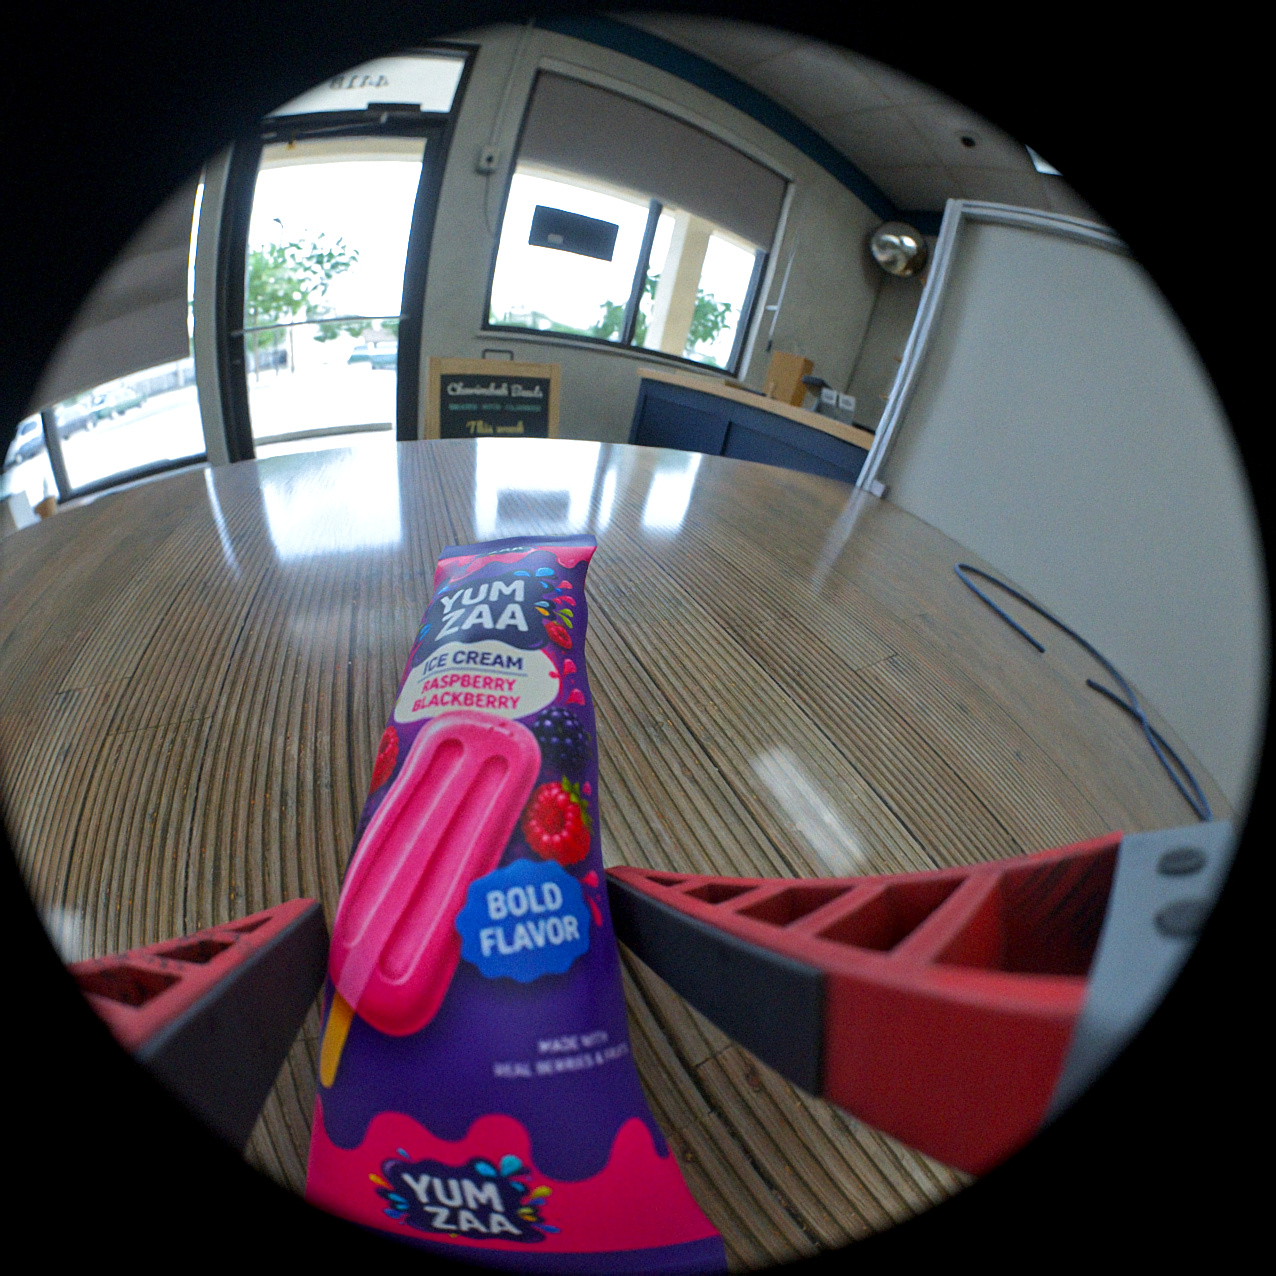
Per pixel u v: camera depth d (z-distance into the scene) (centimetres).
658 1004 5.8
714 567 20.8
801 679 14.6
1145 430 21.3
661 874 6.0
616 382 198.4
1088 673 25.7
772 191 139.4
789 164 123.0
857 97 60.8
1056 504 37.5
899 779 11.4
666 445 161.6
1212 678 17.7
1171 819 10.6
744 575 20.8
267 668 9.8
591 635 14.3
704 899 5.0
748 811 9.7
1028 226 20.9
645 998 5.9
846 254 179.0
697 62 64.3
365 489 21.7
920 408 53.3
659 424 162.7
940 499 55.2
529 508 22.6
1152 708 25.9
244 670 9.5
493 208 109.5
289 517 17.5
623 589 17.2
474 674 7.2
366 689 10.3
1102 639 34.2
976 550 51.4
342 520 18.0
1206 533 16.6
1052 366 30.6
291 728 8.6
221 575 12.6
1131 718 20.9
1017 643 24.7
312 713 9.2
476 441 34.7
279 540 15.5
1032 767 12.9
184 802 5.9
